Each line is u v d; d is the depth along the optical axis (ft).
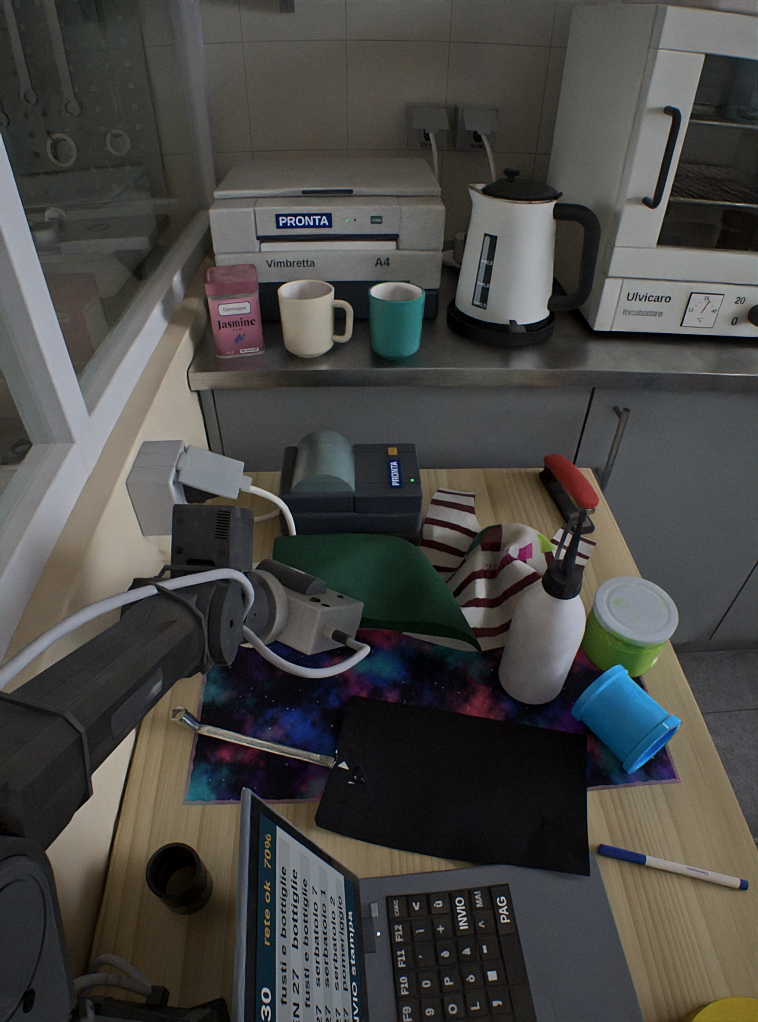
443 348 3.043
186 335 2.863
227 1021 1.457
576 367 2.929
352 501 2.574
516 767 2.017
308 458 2.597
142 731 2.098
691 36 2.219
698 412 3.255
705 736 2.098
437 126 3.529
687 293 3.015
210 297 2.736
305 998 1.149
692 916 1.661
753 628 4.708
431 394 3.134
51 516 1.769
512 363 2.940
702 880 1.736
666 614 2.187
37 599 1.638
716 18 2.170
